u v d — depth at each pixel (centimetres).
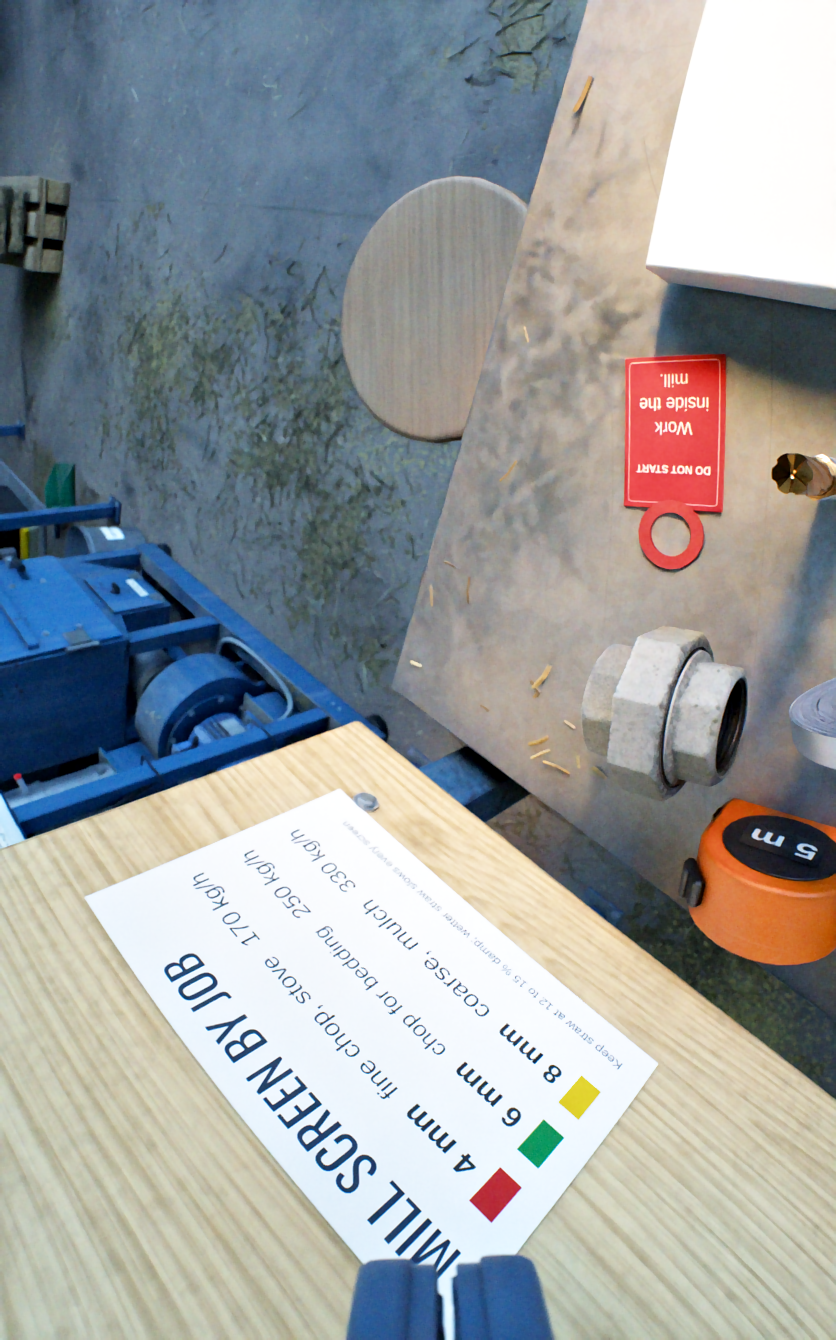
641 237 27.6
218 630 201.8
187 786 34.1
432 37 117.6
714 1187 21.4
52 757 179.7
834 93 18.5
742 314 25.6
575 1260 18.5
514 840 154.4
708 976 124.4
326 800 35.7
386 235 74.4
